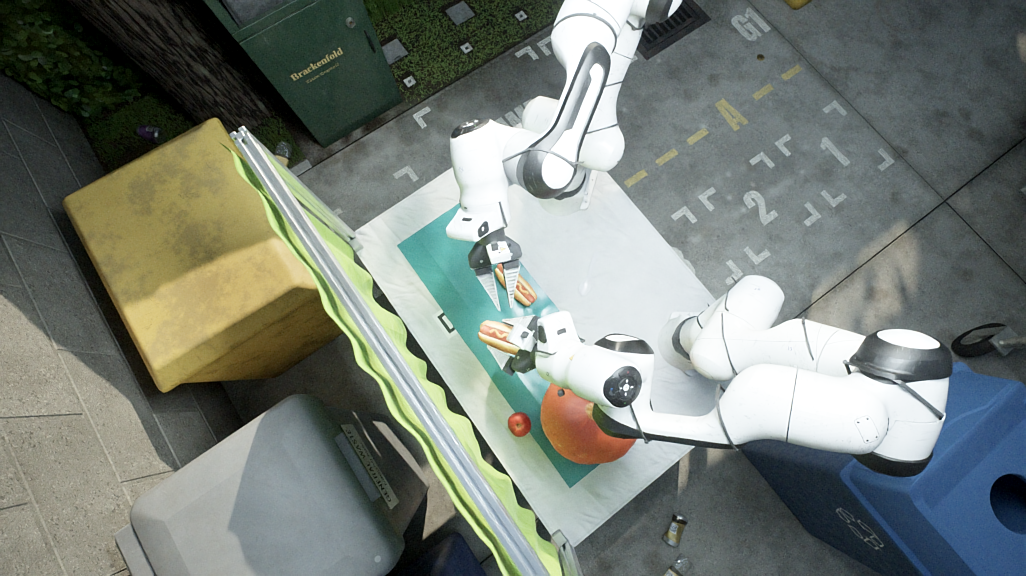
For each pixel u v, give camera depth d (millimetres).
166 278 1391
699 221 2127
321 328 1768
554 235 1359
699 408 1248
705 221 2127
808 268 2078
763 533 1825
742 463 1885
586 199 1375
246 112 2144
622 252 1348
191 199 1462
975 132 2243
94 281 1626
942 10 2407
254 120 2197
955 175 2189
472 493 678
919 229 2125
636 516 1836
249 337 1408
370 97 2084
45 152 1839
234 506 1019
